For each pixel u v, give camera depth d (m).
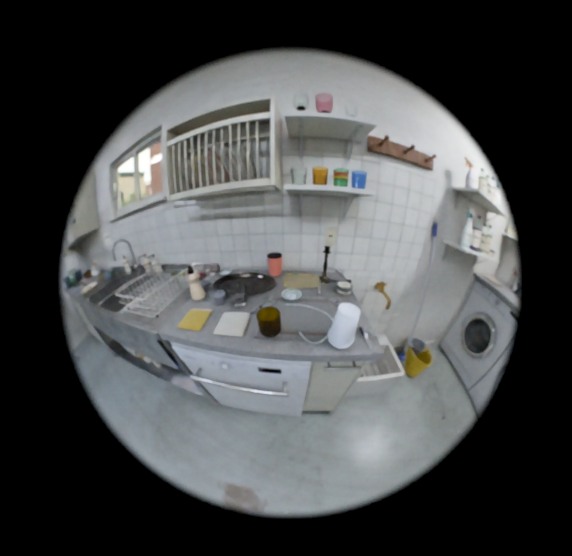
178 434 0.623
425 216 0.711
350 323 0.381
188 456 0.500
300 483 0.450
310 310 0.603
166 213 0.815
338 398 0.678
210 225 0.855
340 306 0.415
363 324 0.524
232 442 0.677
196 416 0.792
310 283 0.789
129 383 0.826
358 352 0.416
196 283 0.628
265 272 0.944
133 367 0.995
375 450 0.581
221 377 0.578
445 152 0.469
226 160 0.553
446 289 0.946
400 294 0.998
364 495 0.291
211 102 0.467
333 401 0.703
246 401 0.716
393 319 1.120
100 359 0.871
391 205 0.719
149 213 0.810
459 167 0.483
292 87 0.436
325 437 0.731
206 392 0.772
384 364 1.076
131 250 0.900
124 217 0.819
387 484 0.313
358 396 0.982
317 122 0.443
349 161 0.631
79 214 0.502
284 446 0.686
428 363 0.947
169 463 0.388
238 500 0.296
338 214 0.781
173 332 0.465
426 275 0.908
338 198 0.739
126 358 0.891
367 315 1.112
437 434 0.490
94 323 0.656
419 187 0.635
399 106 0.399
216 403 0.879
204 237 0.896
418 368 0.963
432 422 0.603
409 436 0.588
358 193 0.540
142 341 0.536
